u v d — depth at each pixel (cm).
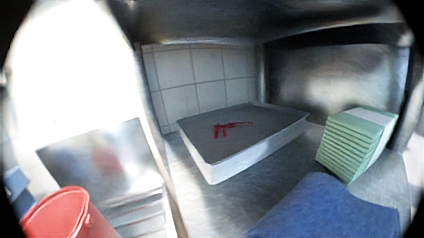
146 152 46.7
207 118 46.1
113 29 15.3
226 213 15.9
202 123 41.7
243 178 22.2
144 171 48.5
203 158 21.3
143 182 49.6
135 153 44.5
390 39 16.1
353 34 24.1
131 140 42.3
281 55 48.9
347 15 15.7
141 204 49.9
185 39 38.7
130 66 35.8
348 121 14.9
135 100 40.3
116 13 12.5
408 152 47.2
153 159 49.0
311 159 23.0
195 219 15.4
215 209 16.8
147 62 38.1
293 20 25.3
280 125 32.7
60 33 19.2
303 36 37.1
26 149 20.1
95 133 34.7
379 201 9.1
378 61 17.6
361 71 23.2
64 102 27.0
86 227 14.8
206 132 34.5
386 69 16.2
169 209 40.5
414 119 10.1
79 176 34.1
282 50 65.6
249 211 15.7
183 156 31.5
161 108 46.0
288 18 24.5
